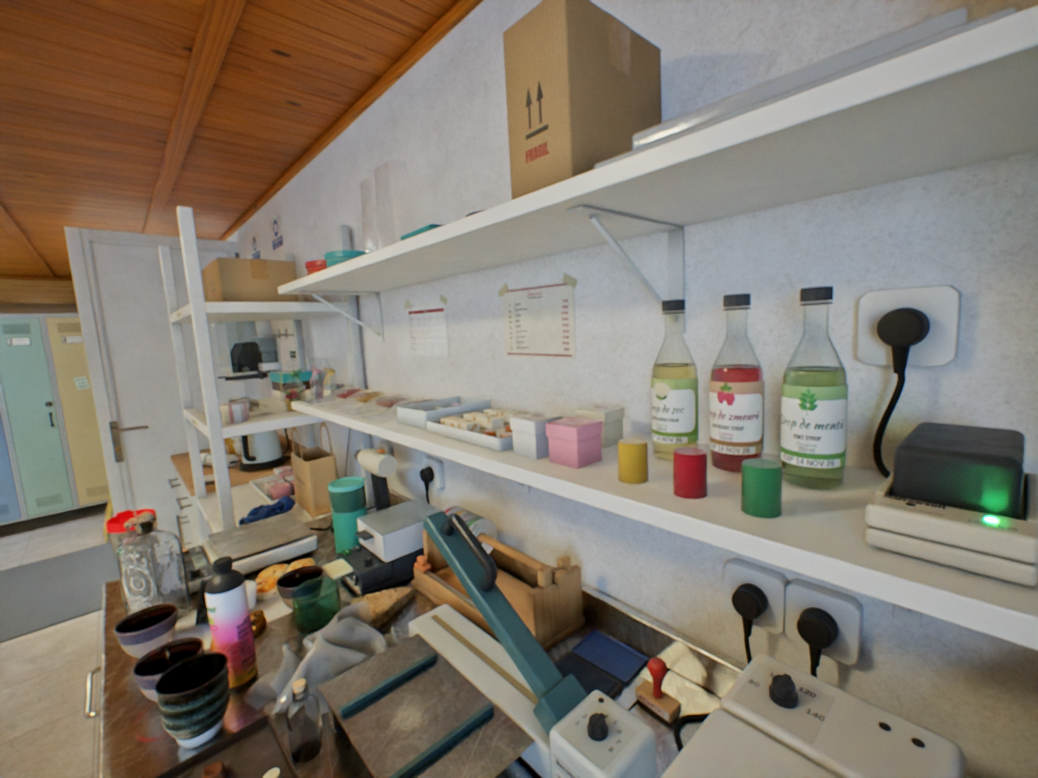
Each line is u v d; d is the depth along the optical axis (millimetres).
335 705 617
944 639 489
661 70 643
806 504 431
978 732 478
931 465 338
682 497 462
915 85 271
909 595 303
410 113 1131
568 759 501
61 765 1613
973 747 482
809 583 578
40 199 2001
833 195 513
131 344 2324
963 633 477
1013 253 418
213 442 1232
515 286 924
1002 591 286
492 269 971
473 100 949
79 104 1247
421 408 968
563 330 840
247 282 1322
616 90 549
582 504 861
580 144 512
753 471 407
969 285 442
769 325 580
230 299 1295
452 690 632
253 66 1115
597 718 513
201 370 1206
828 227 521
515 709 596
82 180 1803
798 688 398
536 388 915
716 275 621
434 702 614
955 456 329
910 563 323
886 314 457
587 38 510
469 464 674
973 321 443
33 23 931
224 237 2808
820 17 502
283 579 944
